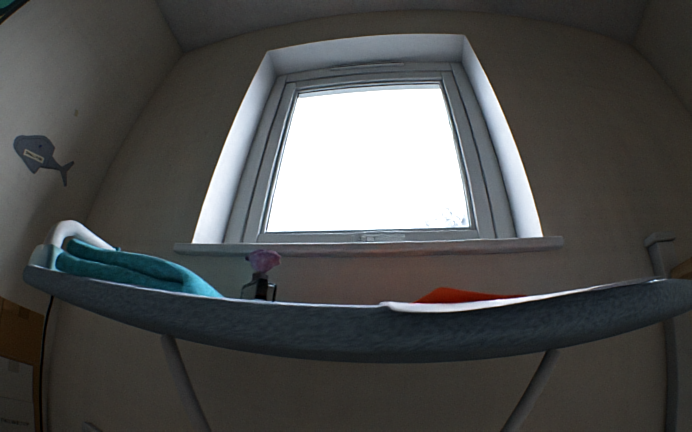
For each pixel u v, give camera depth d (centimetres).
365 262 63.9
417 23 113.2
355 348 15.7
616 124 71.3
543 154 69.9
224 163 90.6
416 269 61.3
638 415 33.2
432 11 119.3
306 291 62.7
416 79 116.8
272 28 132.9
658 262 45.9
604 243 55.0
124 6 88.3
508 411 43.8
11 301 49.3
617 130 70.1
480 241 58.2
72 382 56.7
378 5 122.2
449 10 118.8
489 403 45.5
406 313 16.0
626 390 37.5
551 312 14.2
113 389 55.4
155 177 90.0
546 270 55.6
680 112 69.8
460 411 46.0
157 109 114.4
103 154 97.3
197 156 90.2
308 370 54.5
